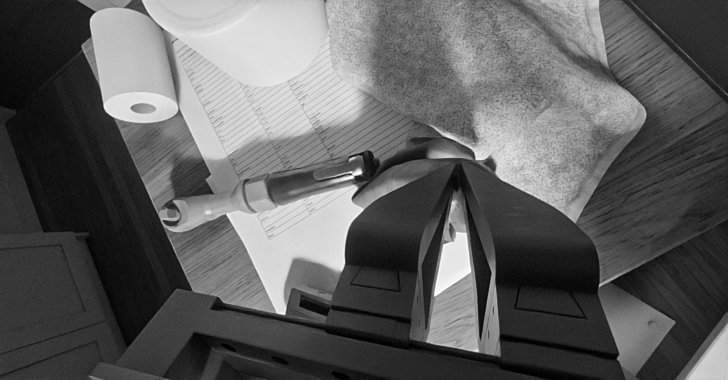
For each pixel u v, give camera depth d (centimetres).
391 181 20.0
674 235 25.0
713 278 96.0
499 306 6.2
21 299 119.8
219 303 8.0
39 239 136.5
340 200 32.2
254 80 34.0
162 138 38.7
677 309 97.5
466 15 26.3
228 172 35.8
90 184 162.7
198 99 37.9
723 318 35.2
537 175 27.1
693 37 23.8
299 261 32.6
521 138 26.6
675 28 24.5
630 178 26.1
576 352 5.4
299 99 34.5
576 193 26.3
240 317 7.4
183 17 26.0
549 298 6.2
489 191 9.5
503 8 25.5
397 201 9.2
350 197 31.9
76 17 157.7
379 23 31.0
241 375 9.0
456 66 26.7
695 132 25.3
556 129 26.5
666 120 25.9
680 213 25.0
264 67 31.4
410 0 29.6
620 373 5.1
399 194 9.8
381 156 31.5
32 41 156.5
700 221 24.7
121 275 152.0
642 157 26.1
